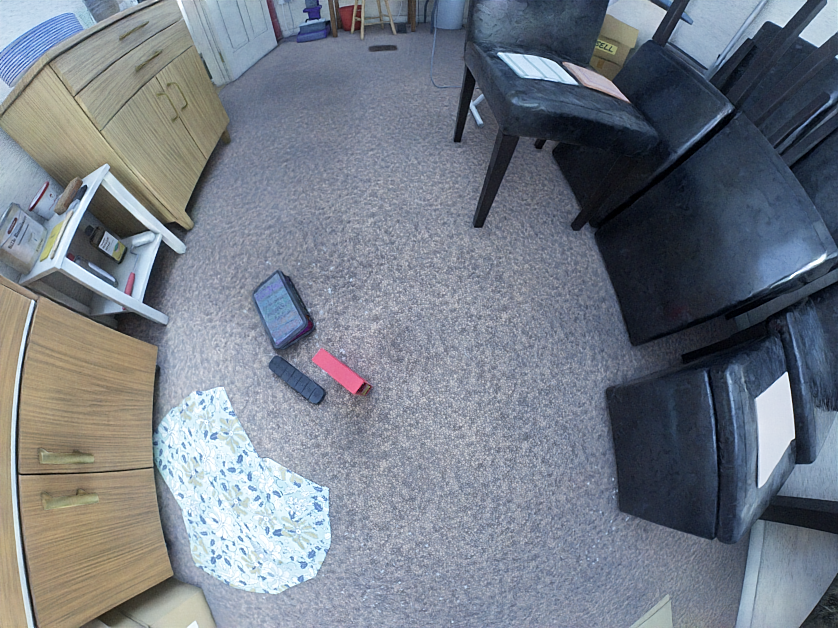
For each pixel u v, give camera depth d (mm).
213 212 903
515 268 819
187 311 749
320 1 1565
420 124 1094
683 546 431
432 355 718
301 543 512
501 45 555
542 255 840
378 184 940
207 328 730
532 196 939
